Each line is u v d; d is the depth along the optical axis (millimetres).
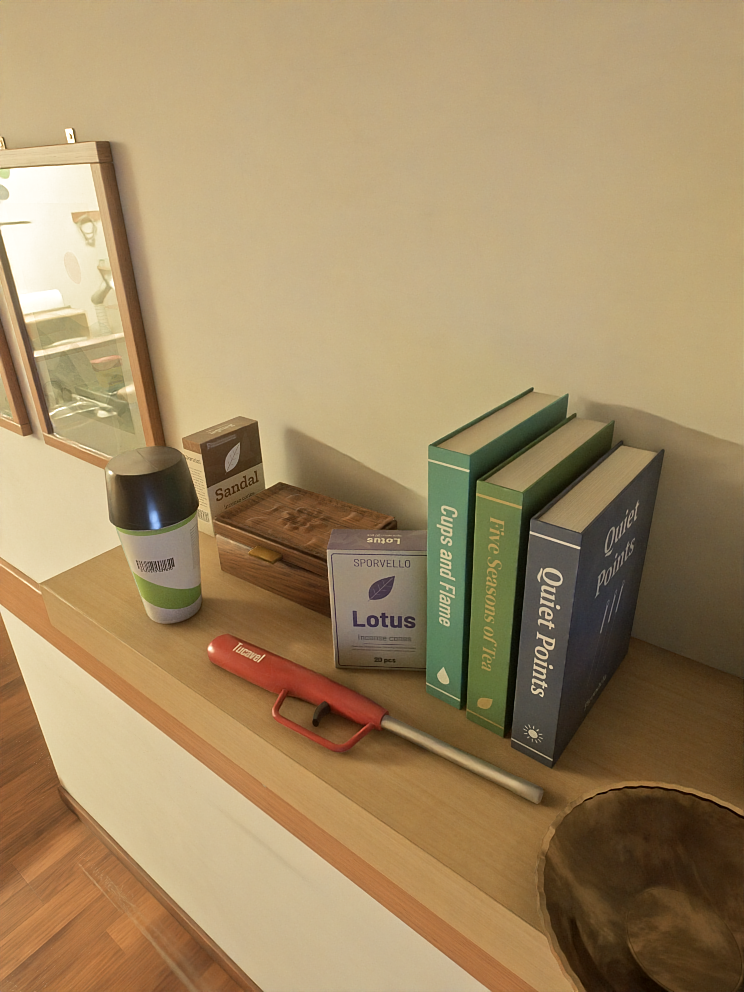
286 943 1299
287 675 479
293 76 543
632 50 387
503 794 404
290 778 443
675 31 370
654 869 346
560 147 431
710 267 402
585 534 345
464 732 449
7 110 833
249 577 616
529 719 415
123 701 1383
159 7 608
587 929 315
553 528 351
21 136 834
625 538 415
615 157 413
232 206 643
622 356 456
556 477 394
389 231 539
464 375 544
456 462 386
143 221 740
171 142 664
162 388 842
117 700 1405
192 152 650
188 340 769
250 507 636
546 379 499
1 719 2374
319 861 1065
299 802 448
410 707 471
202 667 516
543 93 426
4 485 1357
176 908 1682
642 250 423
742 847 342
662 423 456
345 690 464
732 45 357
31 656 1711
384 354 590
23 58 770
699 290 411
